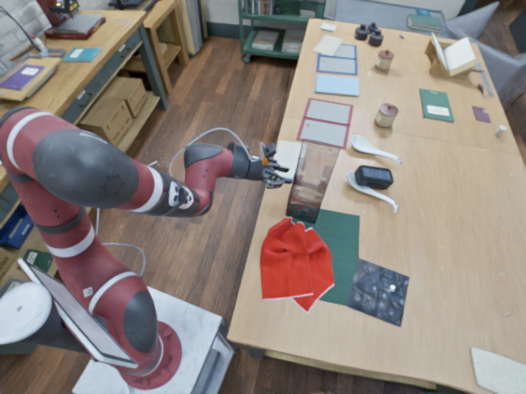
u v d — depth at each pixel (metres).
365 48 1.695
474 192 1.132
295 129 1.333
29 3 1.882
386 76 1.545
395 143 1.278
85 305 0.654
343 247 1.010
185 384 0.864
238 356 1.614
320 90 1.463
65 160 0.381
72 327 0.440
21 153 0.409
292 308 0.900
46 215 0.550
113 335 0.610
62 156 0.382
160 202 0.552
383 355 0.823
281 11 2.728
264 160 0.882
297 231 1.005
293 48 2.949
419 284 0.937
